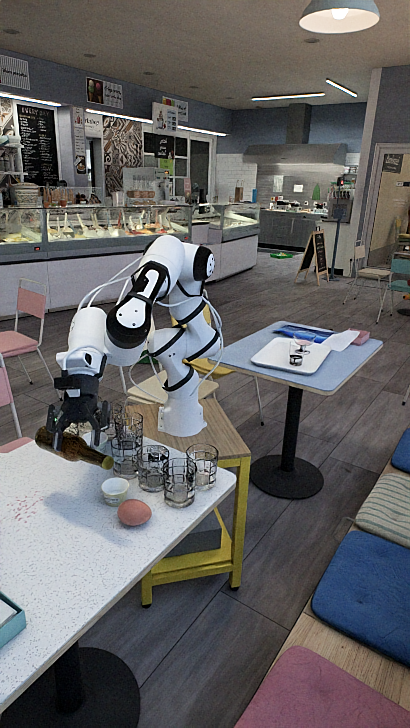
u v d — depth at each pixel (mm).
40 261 5132
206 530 1776
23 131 7714
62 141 8261
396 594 1226
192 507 1142
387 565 1318
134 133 9755
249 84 8600
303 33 5609
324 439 2933
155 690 1457
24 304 3210
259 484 2447
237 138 11836
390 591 1235
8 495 1163
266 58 6781
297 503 2335
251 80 8261
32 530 1051
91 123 8795
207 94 9719
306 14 1726
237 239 7741
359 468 2643
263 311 5831
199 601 1772
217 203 7748
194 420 1689
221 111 11314
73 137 8144
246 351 2214
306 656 1059
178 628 1662
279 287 7220
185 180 11311
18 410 3168
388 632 1121
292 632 1160
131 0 4755
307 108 10419
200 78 8237
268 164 11561
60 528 1059
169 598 1780
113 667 1503
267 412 3255
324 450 2811
